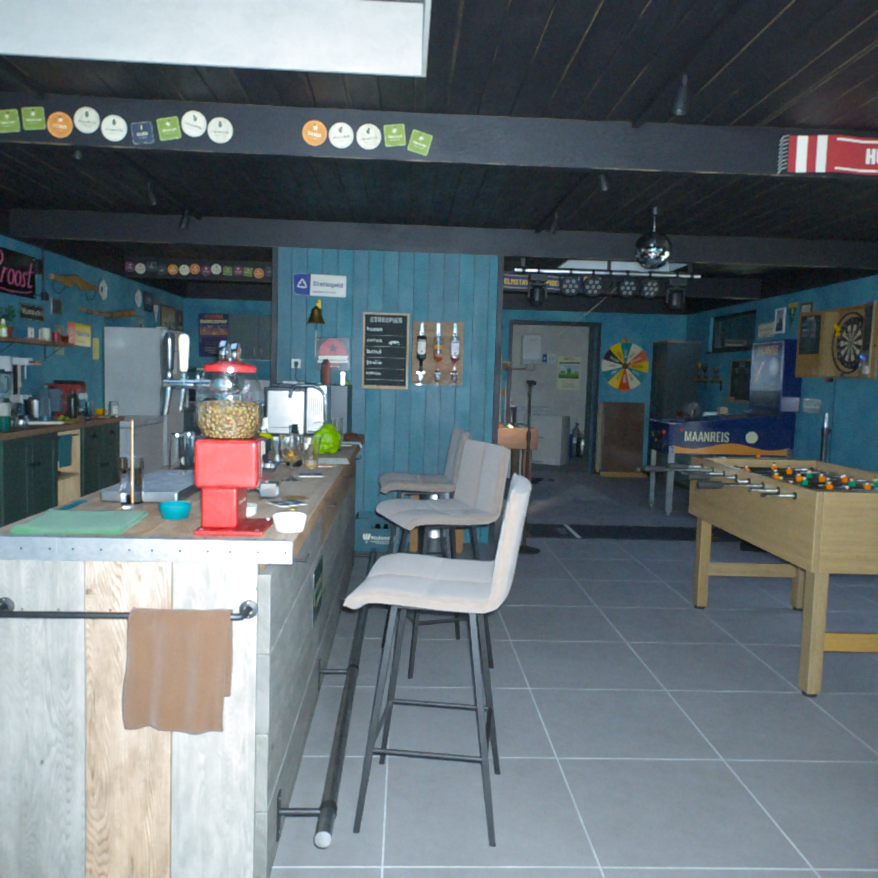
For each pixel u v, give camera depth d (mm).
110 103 3332
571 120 3422
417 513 3377
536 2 2378
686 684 3417
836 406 7018
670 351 10201
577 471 11183
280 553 1752
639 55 2742
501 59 2807
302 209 5502
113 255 7832
